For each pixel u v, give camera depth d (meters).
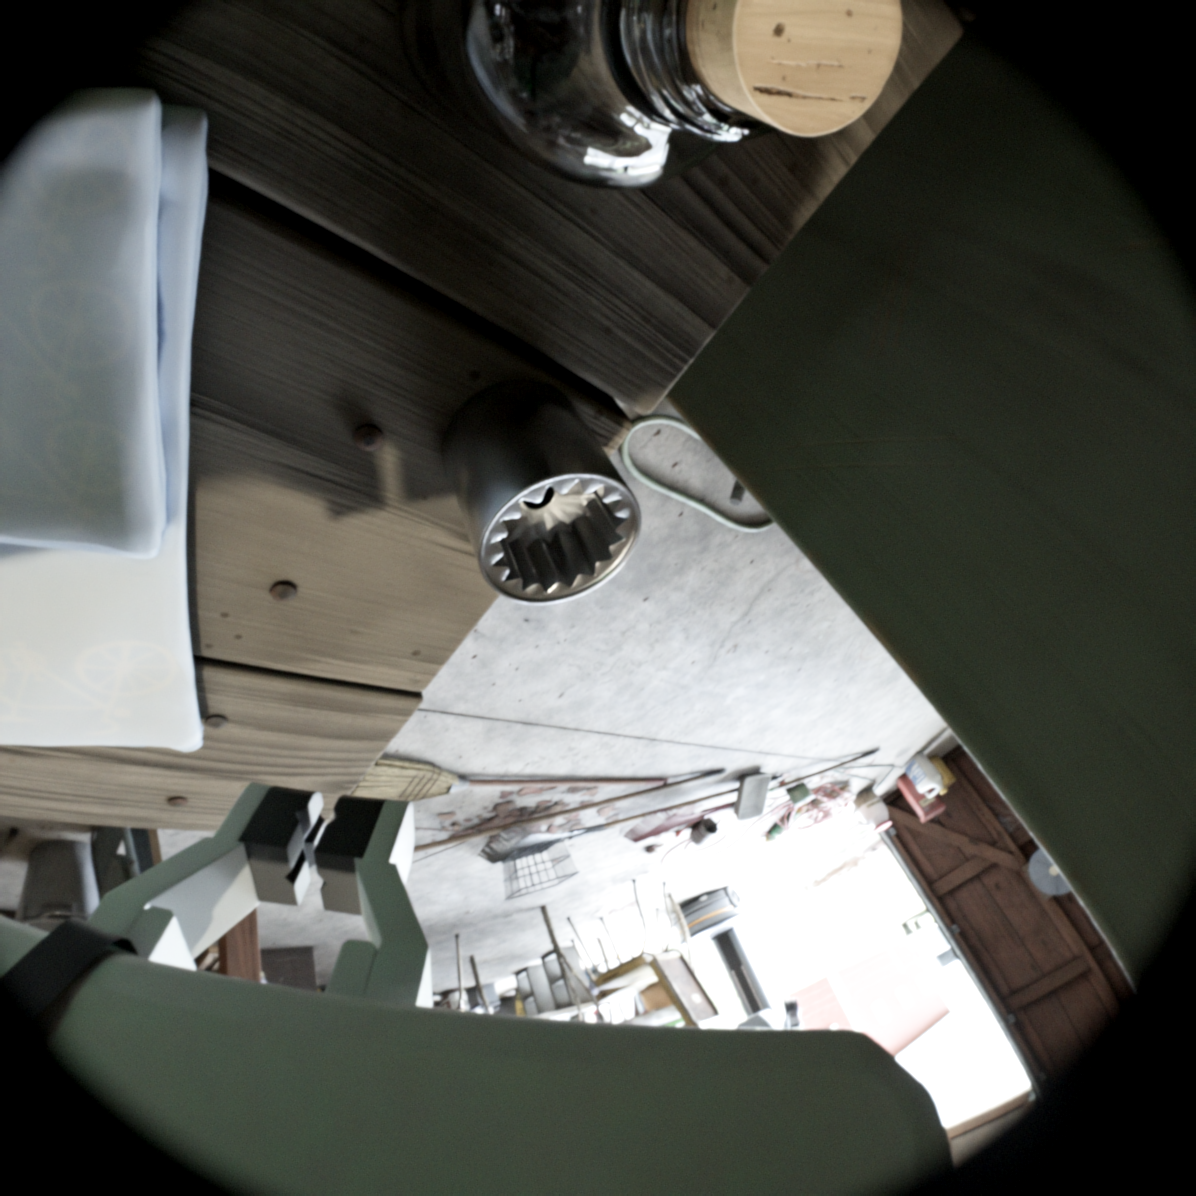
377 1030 0.073
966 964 3.504
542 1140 0.063
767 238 0.155
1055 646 0.130
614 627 1.732
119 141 0.085
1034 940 3.396
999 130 0.164
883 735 3.245
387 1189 0.056
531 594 0.158
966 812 3.936
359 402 0.152
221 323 0.128
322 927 2.625
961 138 0.174
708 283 0.159
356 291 0.134
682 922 3.931
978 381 0.157
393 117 0.111
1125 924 0.104
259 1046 0.068
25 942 0.073
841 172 0.147
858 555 0.173
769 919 6.576
